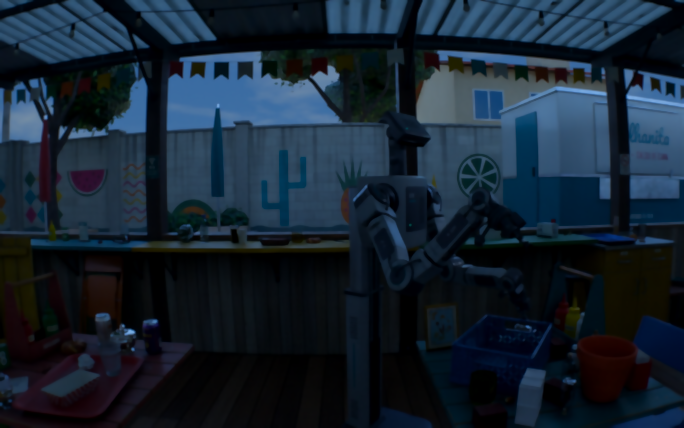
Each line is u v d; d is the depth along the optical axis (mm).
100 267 2968
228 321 3088
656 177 5157
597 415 854
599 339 1023
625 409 852
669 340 1217
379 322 1669
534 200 5744
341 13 2971
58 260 3044
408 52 2989
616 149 3081
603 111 5022
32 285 1825
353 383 1630
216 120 5517
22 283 1159
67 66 3329
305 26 3189
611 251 2642
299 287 3081
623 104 3031
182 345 1433
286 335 3099
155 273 3048
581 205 5086
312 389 2534
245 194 8405
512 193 6538
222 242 2943
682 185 5217
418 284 1101
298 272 3075
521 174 6149
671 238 3112
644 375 929
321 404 2356
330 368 2869
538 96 5453
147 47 3312
